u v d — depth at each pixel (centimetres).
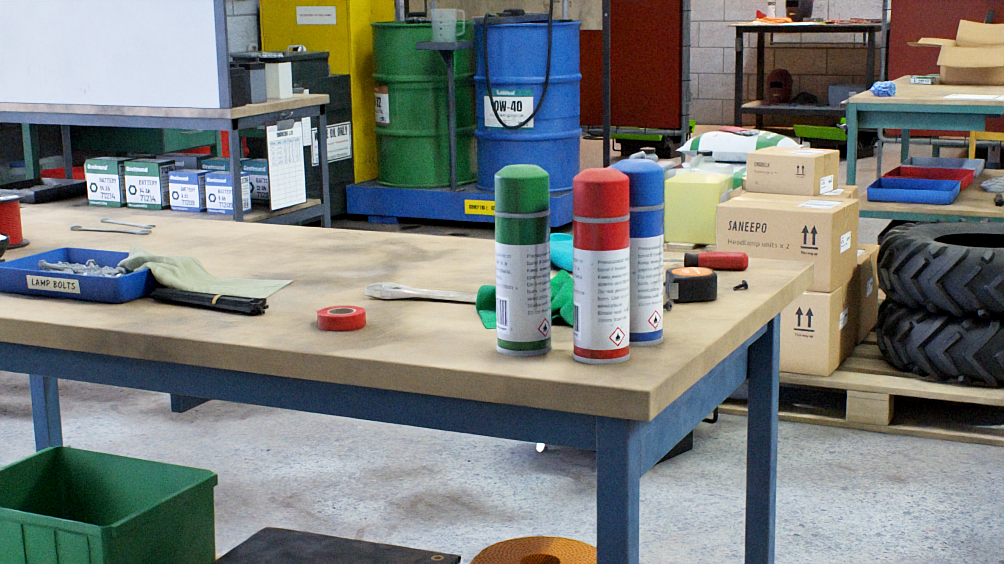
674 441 188.5
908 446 401.0
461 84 770.1
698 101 1249.6
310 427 427.3
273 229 256.0
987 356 403.2
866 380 416.6
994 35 573.7
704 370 170.9
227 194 495.5
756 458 221.4
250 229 256.4
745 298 195.7
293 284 209.7
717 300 194.8
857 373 424.0
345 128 785.4
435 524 350.0
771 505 223.0
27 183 556.7
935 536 337.2
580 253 162.3
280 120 497.8
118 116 493.5
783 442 406.2
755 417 220.1
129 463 268.1
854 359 439.3
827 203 428.5
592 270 161.8
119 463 269.2
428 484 377.6
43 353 197.4
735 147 692.5
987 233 453.0
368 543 245.9
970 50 540.0
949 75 547.1
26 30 503.5
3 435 424.8
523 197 164.2
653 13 908.9
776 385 220.0
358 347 173.3
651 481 377.0
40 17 499.6
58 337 188.8
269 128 492.0
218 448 409.6
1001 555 325.7
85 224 264.8
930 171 559.9
